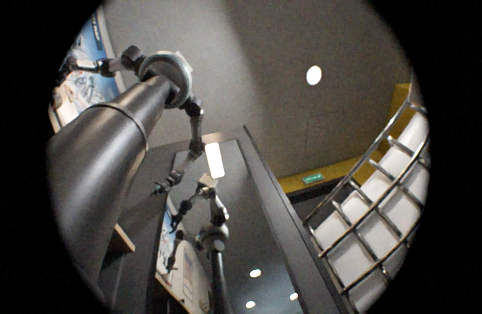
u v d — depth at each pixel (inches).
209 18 60.07
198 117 36.36
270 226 30.08
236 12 60.76
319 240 39.89
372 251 28.92
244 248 27.47
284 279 22.79
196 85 70.78
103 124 8.48
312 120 90.22
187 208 36.08
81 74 38.50
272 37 67.46
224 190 38.92
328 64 77.25
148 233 32.76
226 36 64.22
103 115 9.06
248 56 69.37
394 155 32.68
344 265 32.72
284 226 30.36
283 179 104.41
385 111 98.07
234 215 33.05
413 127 30.65
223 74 70.87
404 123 88.49
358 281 28.14
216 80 71.45
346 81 83.23
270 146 92.87
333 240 36.96
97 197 6.07
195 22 59.79
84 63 28.02
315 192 95.33
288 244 27.56
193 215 34.37
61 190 4.77
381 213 30.12
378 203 31.06
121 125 9.58
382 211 30.34
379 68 83.03
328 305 19.55
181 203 37.47
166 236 31.06
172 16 57.24
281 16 64.10
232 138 60.06
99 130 7.98
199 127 38.46
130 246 25.08
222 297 21.98
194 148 40.34
